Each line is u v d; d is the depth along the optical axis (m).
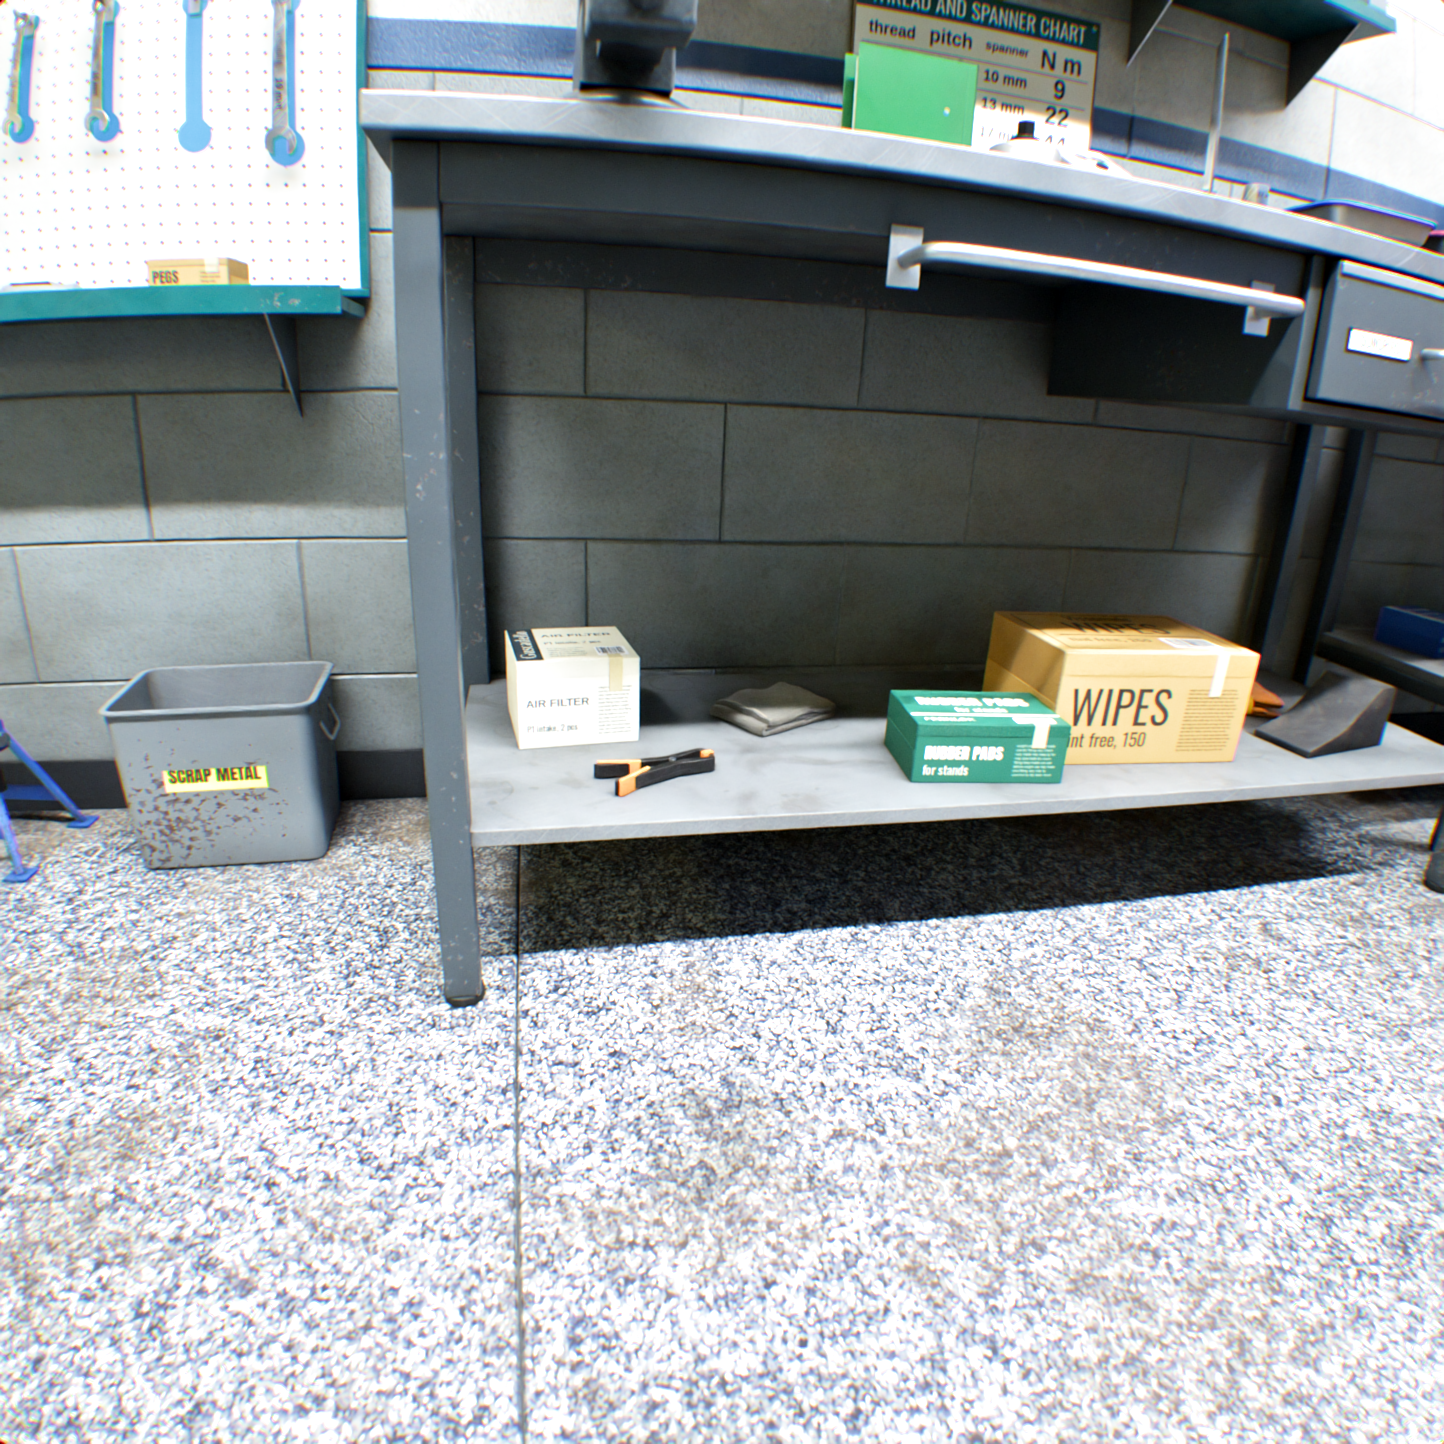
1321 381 0.896
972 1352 0.624
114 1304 0.602
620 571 1.415
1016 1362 0.616
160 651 1.308
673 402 1.339
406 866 1.264
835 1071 0.916
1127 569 1.609
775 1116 0.853
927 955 1.119
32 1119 0.763
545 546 1.377
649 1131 0.827
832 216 0.767
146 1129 0.773
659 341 1.302
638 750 1.149
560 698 1.124
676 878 1.269
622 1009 0.994
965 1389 0.596
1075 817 1.522
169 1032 0.902
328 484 1.277
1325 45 1.232
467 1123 0.822
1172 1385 0.592
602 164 0.714
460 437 1.238
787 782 1.075
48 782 1.257
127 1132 0.767
